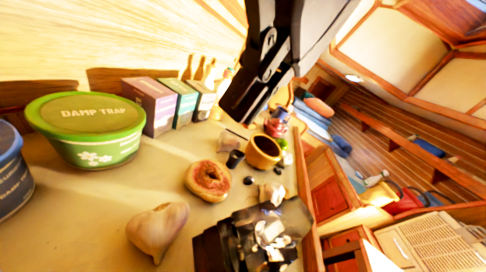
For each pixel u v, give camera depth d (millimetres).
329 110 2004
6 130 122
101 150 174
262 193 276
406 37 1093
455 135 1169
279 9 82
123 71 262
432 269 731
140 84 240
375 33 1133
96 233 155
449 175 1010
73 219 154
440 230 776
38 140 192
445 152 1186
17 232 132
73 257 136
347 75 1569
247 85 100
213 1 356
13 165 122
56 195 162
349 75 1519
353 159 1808
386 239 962
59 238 140
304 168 441
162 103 250
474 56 949
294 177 434
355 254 414
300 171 441
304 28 79
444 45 1055
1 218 128
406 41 1103
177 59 363
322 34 97
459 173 975
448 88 1037
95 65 220
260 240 142
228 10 423
